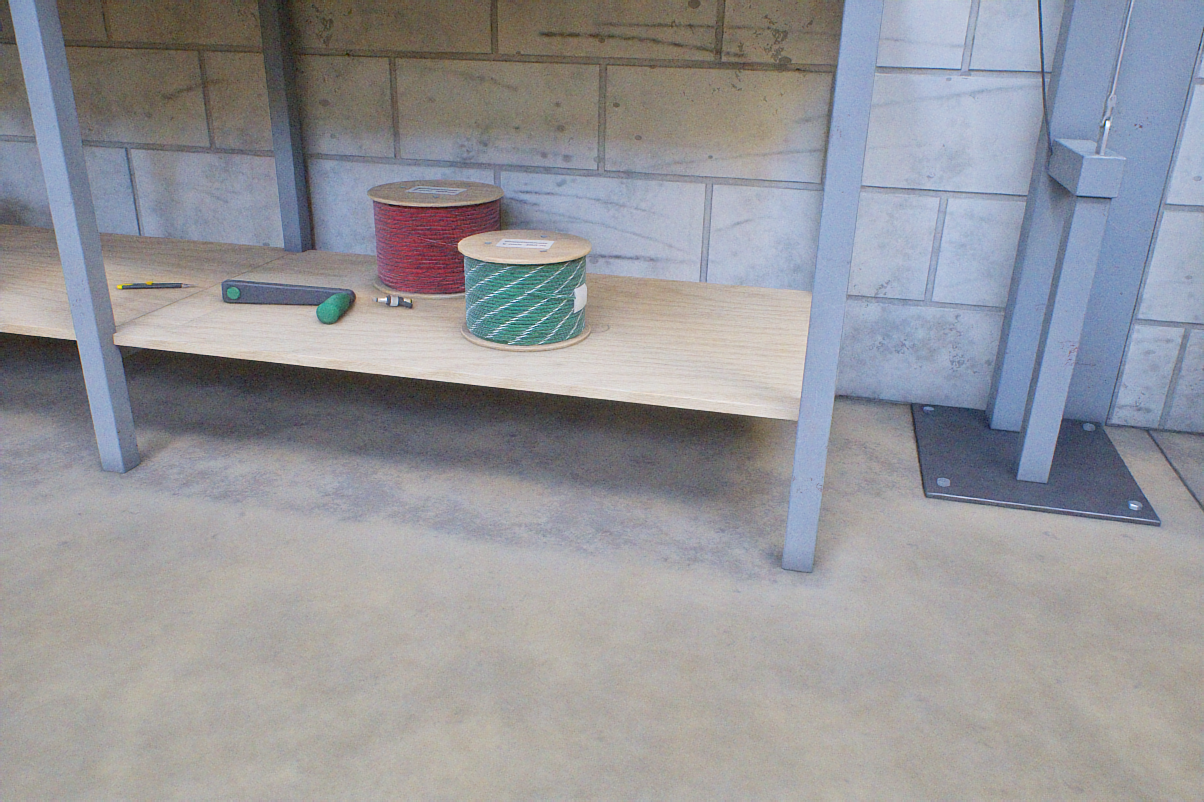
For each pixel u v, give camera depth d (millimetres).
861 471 1680
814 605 1294
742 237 1924
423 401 1936
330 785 978
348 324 1622
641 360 1485
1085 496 1587
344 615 1251
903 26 1714
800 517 1339
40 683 1114
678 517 1512
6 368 2059
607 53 1854
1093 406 1884
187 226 2224
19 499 1522
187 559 1368
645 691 1123
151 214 2235
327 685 1121
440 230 1733
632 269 2004
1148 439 1835
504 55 1906
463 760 1014
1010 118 1728
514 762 1013
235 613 1250
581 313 1565
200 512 1495
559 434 1799
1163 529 1509
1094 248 1470
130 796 958
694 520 1505
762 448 1760
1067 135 1617
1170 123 1672
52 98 1377
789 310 1754
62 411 1850
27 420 1807
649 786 985
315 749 1024
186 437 1752
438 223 1727
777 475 1658
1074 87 1588
